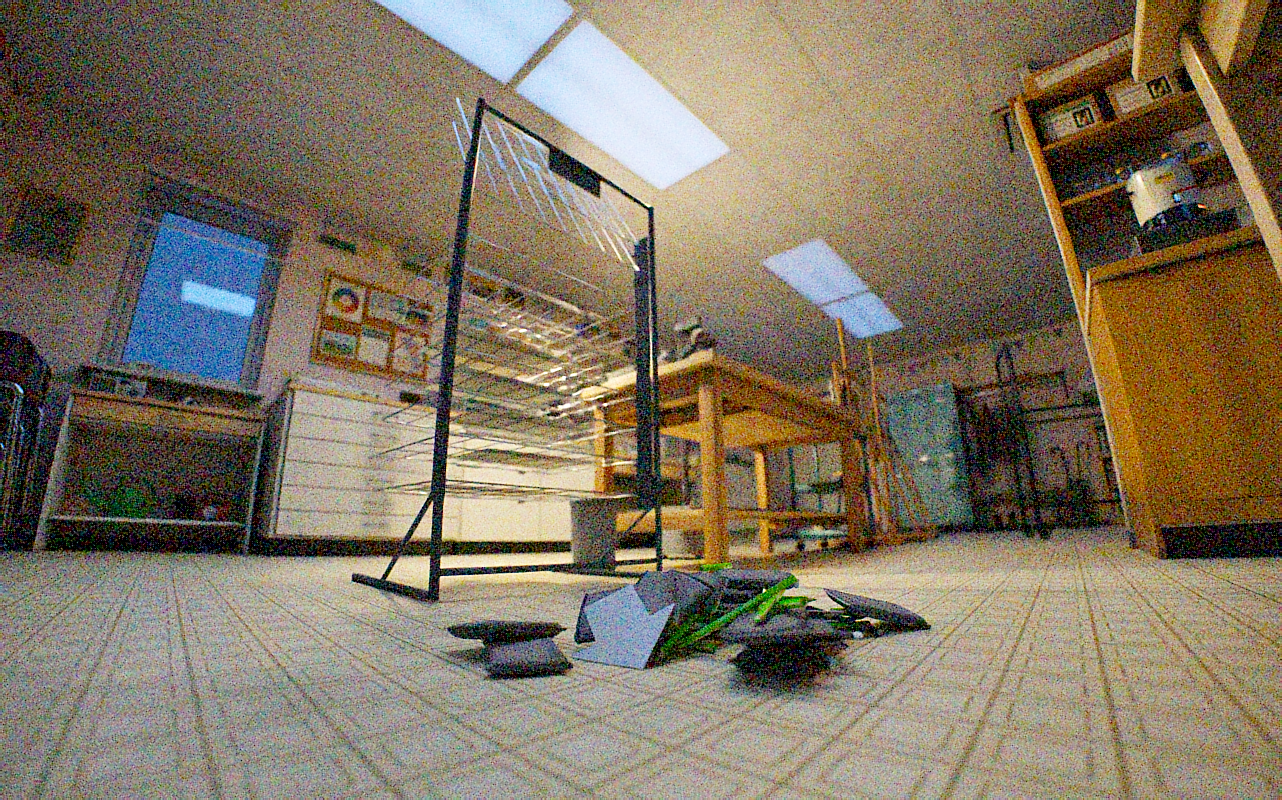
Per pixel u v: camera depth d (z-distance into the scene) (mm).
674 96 2460
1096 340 1656
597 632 566
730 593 681
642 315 1672
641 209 3418
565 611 883
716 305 4930
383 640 603
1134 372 1304
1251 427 1104
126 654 454
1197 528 1193
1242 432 1115
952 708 340
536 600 1026
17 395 1286
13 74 1925
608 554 1615
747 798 238
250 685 394
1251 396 1112
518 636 581
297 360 2987
